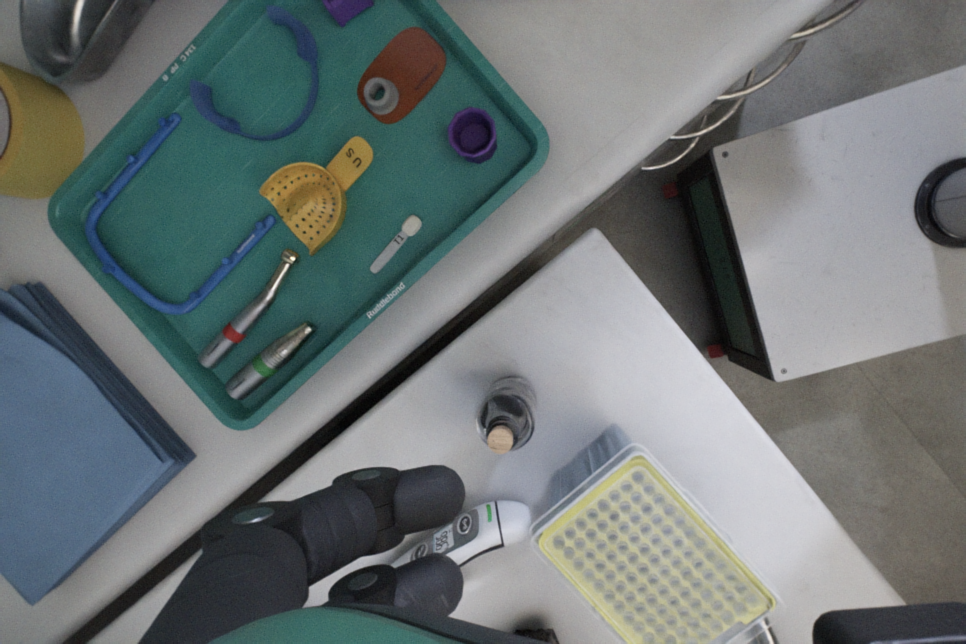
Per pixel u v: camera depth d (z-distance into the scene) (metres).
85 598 0.449
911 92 0.858
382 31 0.367
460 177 0.372
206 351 0.390
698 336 1.229
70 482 0.410
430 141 0.372
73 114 0.397
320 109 0.378
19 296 0.401
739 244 0.912
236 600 0.079
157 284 0.406
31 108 0.363
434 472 0.152
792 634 0.385
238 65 0.381
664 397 0.377
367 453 0.406
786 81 1.150
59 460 0.409
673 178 1.197
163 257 0.403
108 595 0.452
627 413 0.381
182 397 0.418
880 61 1.125
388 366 0.406
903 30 1.114
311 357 0.398
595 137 0.363
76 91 0.401
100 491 0.408
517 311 0.382
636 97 0.357
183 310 0.399
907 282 0.889
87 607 0.452
